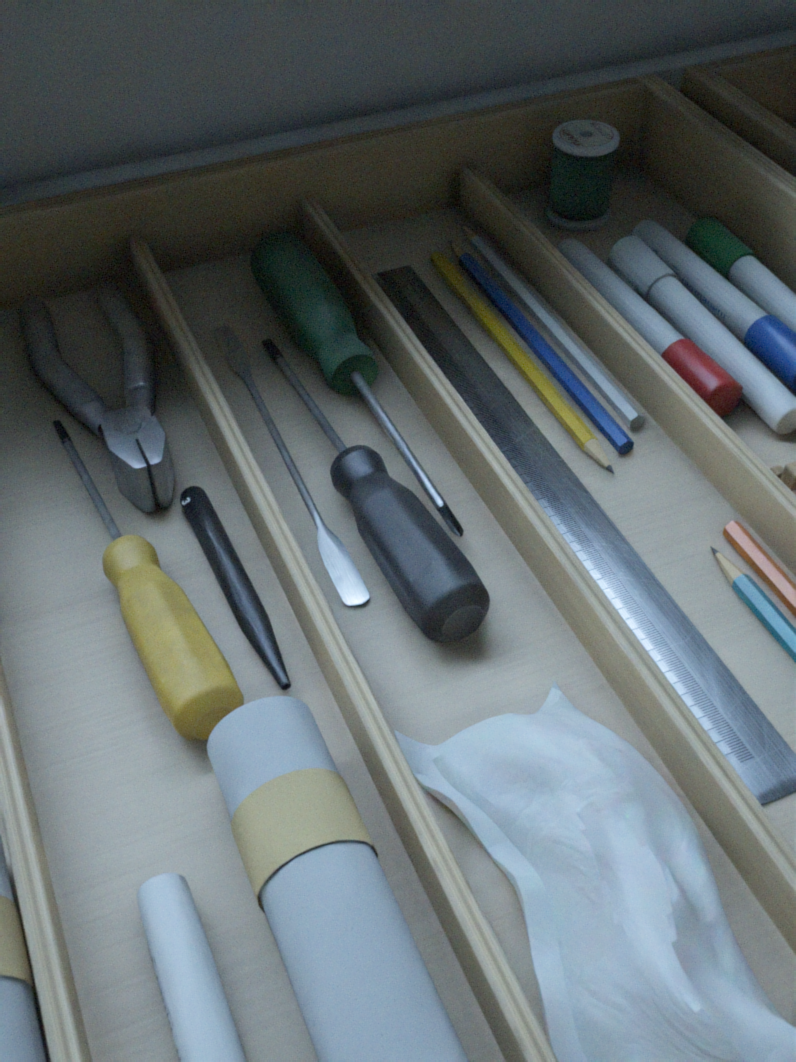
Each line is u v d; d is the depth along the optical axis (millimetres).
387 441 472
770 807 350
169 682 362
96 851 343
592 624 381
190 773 362
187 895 320
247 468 427
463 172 585
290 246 526
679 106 580
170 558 427
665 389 462
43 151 540
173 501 448
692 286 529
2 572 423
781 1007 308
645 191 611
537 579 415
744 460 426
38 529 439
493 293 536
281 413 485
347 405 488
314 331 494
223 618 406
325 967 285
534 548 410
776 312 512
